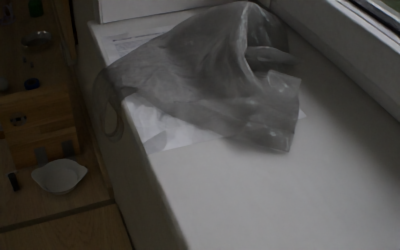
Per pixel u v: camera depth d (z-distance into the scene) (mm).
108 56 665
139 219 870
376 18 565
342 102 587
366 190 464
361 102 588
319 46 684
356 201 451
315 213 439
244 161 496
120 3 739
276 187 466
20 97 1243
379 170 487
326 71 646
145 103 575
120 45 692
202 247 406
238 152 507
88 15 920
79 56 1372
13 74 1811
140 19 765
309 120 555
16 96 1246
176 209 441
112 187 1275
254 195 457
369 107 580
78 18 1150
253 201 451
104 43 696
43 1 2404
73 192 1313
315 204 448
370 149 515
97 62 939
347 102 587
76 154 1436
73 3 1207
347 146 518
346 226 426
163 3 770
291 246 408
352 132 539
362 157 504
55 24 2172
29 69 1842
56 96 1276
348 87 616
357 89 613
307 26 664
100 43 697
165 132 531
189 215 435
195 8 803
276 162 495
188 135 528
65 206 1270
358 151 512
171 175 477
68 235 1124
